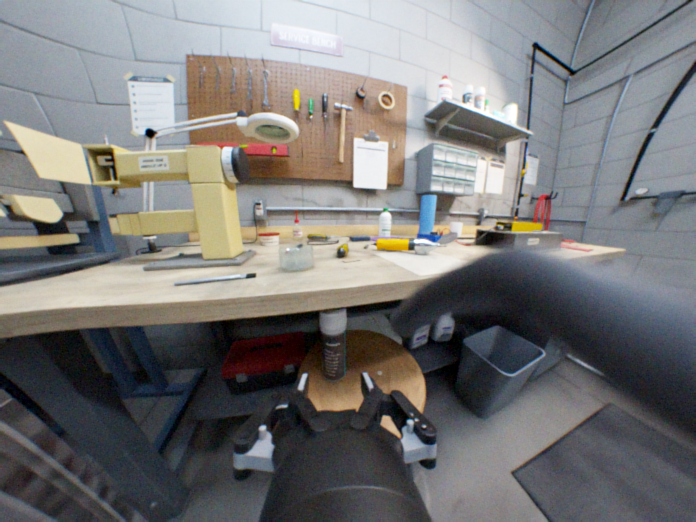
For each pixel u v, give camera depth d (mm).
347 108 821
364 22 772
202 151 353
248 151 749
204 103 686
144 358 726
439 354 982
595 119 1124
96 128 599
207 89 673
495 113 962
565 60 1175
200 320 245
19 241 409
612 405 687
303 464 58
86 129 590
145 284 279
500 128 1008
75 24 518
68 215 499
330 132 867
